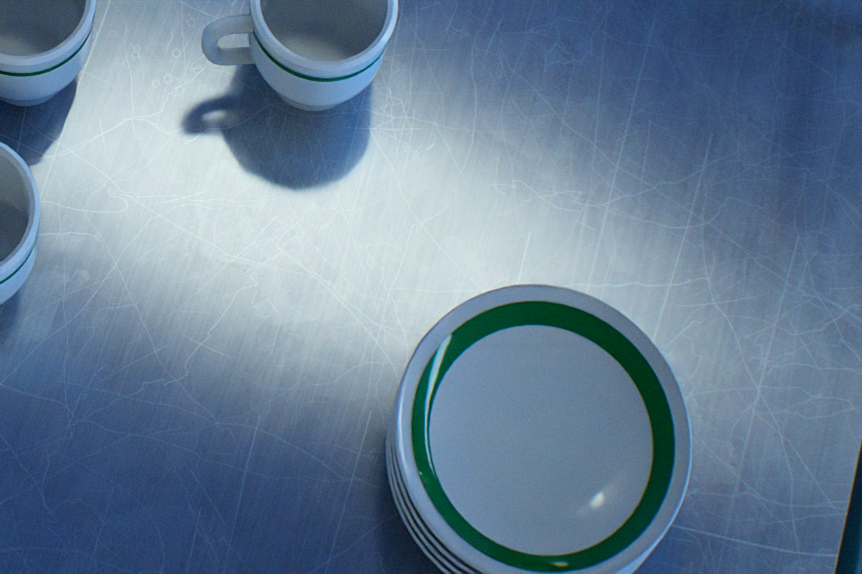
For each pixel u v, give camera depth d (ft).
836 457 2.744
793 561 2.682
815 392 2.785
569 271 2.862
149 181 2.919
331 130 2.955
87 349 2.811
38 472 2.736
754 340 2.818
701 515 2.710
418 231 2.888
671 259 2.870
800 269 2.864
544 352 2.703
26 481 2.730
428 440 2.641
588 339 2.701
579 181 2.922
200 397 2.782
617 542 2.575
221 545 2.694
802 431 2.761
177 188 2.915
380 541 2.697
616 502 2.612
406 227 2.891
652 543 2.562
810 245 2.880
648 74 2.996
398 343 2.816
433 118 2.964
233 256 2.871
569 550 2.580
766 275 2.860
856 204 2.907
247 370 2.799
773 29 3.030
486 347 2.700
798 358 2.806
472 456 2.646
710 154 2.941
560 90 2.984
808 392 2.785
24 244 2.679
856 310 2.837
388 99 2.976
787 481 2.730
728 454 2.747
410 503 2.611
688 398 2.782
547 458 2.645
